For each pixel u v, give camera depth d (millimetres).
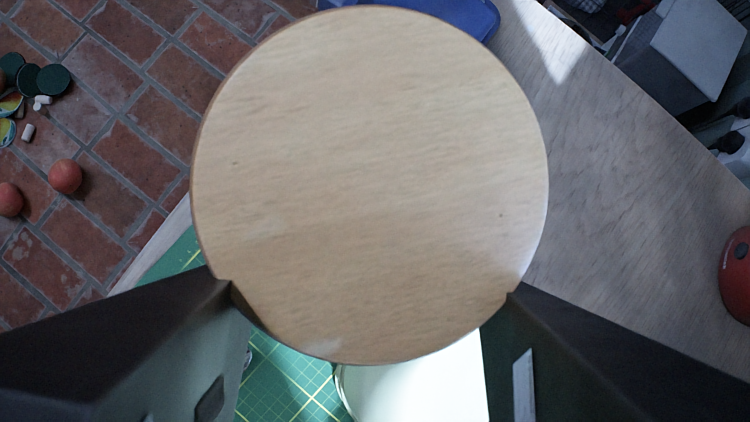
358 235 111
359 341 113
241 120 105
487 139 112
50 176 1208
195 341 84
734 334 527
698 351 518
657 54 1070
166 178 1325
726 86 1119
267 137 106
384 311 113
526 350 100
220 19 1402
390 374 366
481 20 452
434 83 110
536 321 96
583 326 92
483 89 111
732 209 547
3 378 51
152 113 1342
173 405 74
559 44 541
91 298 1260
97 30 1349
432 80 110
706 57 968
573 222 516
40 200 1271
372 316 113
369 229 111
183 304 88
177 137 1343
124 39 1356
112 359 61
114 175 1309
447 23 109
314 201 109
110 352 63
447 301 115
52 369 55
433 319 115
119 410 54
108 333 70
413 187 111
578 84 537
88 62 1334
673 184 539
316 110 107
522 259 116
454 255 114
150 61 1360
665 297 520
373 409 366
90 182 1296
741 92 1036
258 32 1412
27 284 1240
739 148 846
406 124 110
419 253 113
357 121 108
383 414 361
